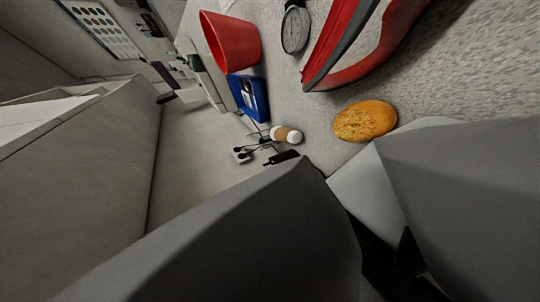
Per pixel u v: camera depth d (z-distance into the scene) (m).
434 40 0.085
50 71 1.621
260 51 0.242
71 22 1.573
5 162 0.218
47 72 1.576
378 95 0.129
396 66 0.106
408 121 0.121
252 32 0.215
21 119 0.334
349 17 0.070
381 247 0.131
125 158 0.450
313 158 0.324
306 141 0.303
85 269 0.223
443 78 0.091
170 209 0.407
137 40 1.915
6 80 1.168
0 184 0.201
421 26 0.086
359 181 0.114
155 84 2.292
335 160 0.252
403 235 0.093
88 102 0.461
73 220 0.247
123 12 1.682
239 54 0.224
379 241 0.135
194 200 0.428
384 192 0.097
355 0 0.064
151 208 0.413
